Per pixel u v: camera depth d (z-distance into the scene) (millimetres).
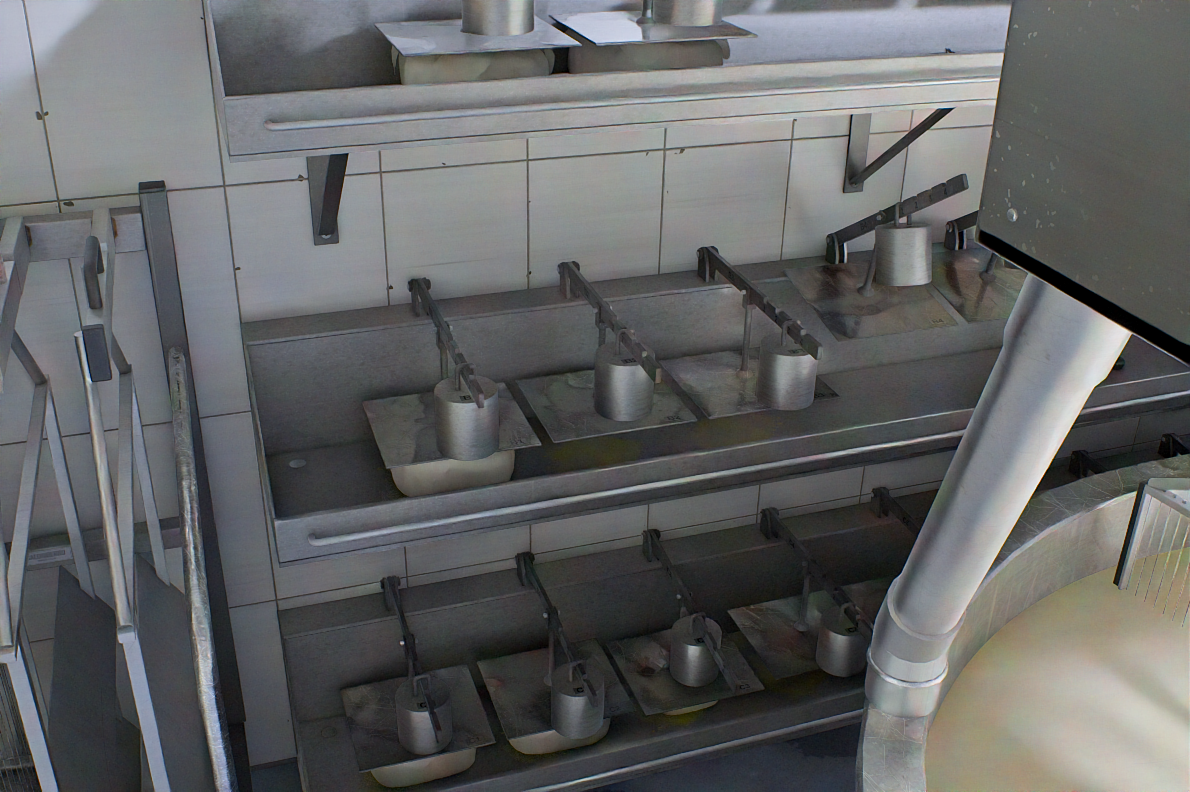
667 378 2208
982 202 769
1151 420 2805
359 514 1752
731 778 2402
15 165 1762
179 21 1750
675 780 2395
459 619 2297
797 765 2436
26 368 1716
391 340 1996
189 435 1651
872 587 2530
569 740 2207
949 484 1009
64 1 1688
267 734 2373
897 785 1191
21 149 1755
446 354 1883
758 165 2168
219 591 2114
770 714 2227
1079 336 780
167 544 2041
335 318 2001
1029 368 829
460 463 1873
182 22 1752
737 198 2184
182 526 1454
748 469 1924
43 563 1981
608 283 2152
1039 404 855
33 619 2098
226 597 2126
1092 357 796
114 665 1883
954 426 2057
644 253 2172
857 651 2211
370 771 2177
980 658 1554
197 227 1892
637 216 2135
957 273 2246
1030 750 1405
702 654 2207
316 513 1736
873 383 2286
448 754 2132
